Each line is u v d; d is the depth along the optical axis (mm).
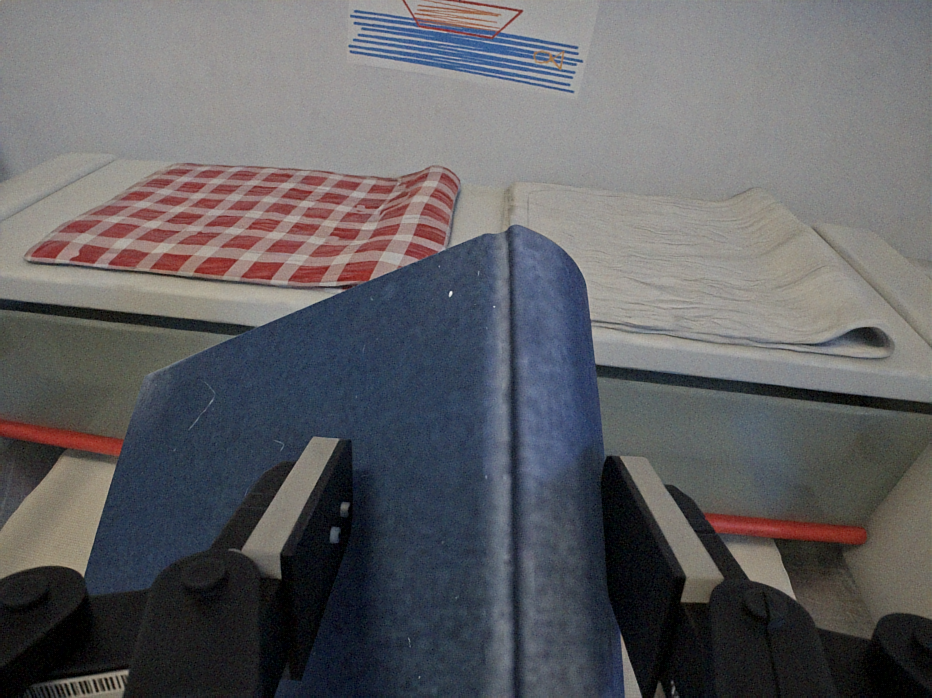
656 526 77
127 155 637
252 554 66
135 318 470
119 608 60
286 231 435
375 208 481
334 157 618
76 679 51
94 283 367
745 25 493
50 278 369
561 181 609
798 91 522
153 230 422
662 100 545
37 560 389
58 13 540
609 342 353
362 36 536
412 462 106
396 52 543
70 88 591
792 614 59
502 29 521
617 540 91
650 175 593
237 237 421
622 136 572
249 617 54
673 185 597
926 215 579
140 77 578
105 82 584
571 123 569
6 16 543
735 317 365
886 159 549
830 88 516
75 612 53
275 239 421
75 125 618
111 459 476
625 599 84
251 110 593
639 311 363
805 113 534
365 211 477
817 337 348
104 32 550
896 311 418
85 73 579
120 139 625
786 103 530
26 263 384
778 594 62
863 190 573
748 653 53
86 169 548
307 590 74
